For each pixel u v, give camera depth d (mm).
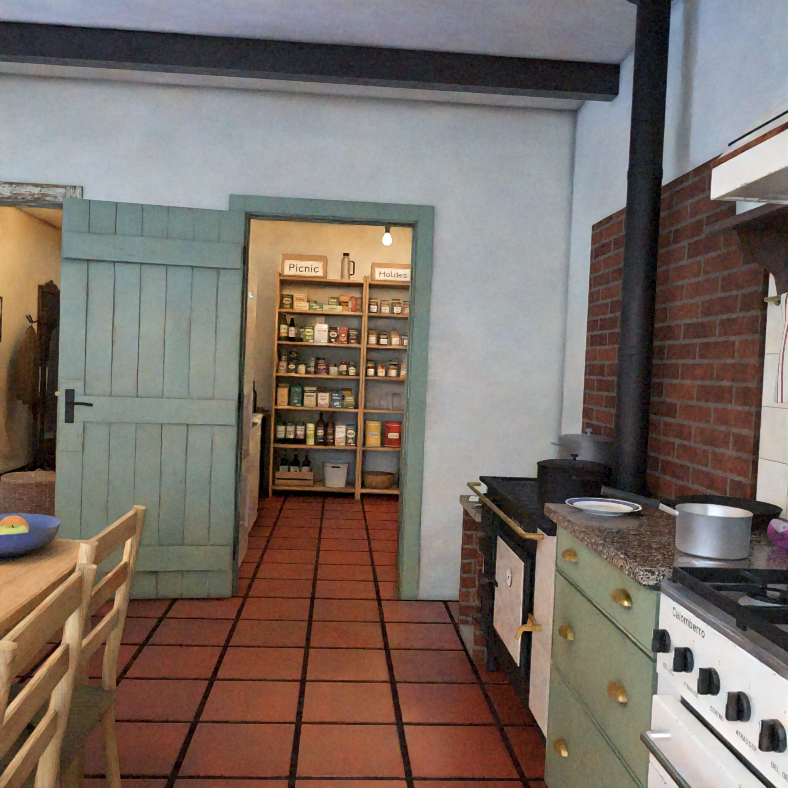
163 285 3921
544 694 2265
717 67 2569
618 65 3495
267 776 2341
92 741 2502
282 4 3053
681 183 2742
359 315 7243
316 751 2498
